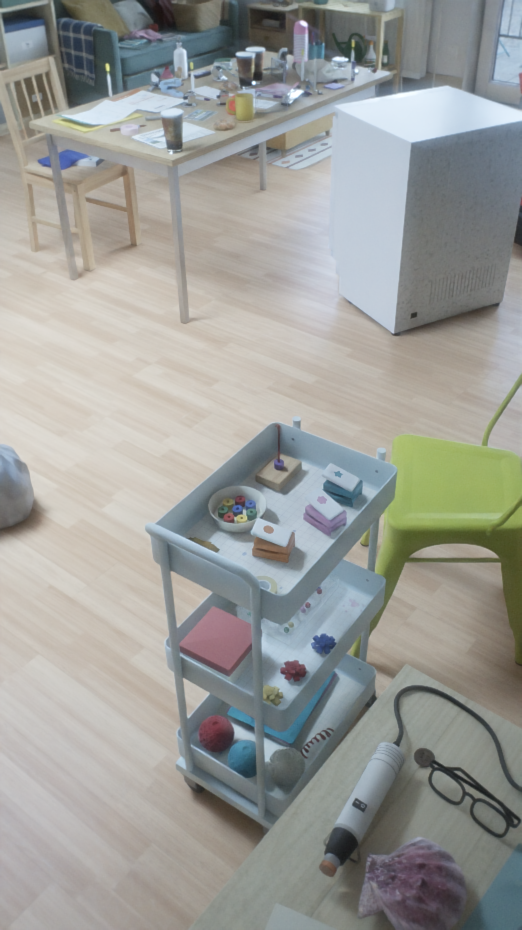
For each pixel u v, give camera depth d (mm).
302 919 1032
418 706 1272
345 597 1917
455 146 3238
